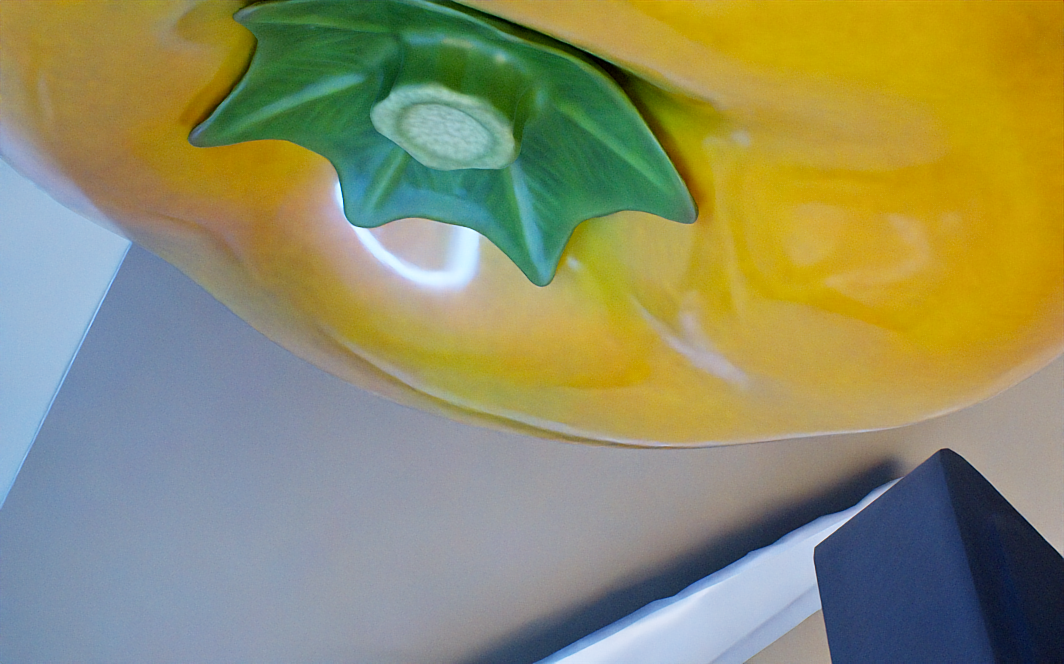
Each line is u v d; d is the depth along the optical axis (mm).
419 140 171
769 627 221
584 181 173
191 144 172
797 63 150
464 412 190
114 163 173
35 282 212
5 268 211
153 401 215
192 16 162
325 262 182
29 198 210
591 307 179
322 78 172
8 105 169
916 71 151
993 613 65
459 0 151
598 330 180
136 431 215
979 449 225
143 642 219
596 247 177
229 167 176
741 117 157
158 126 171
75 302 213
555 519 221
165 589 218
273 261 183
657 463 222
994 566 68
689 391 183
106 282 213
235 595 219
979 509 70
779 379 176
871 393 175
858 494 225
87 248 212
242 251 184
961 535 67
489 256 180
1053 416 226
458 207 178
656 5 146
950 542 67
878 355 171
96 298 213
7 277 212
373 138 176
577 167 173
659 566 224
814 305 168
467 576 221
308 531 219
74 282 212
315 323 186
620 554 223
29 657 218
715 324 173
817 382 175
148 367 214
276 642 220
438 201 178
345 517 219
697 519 223
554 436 191
